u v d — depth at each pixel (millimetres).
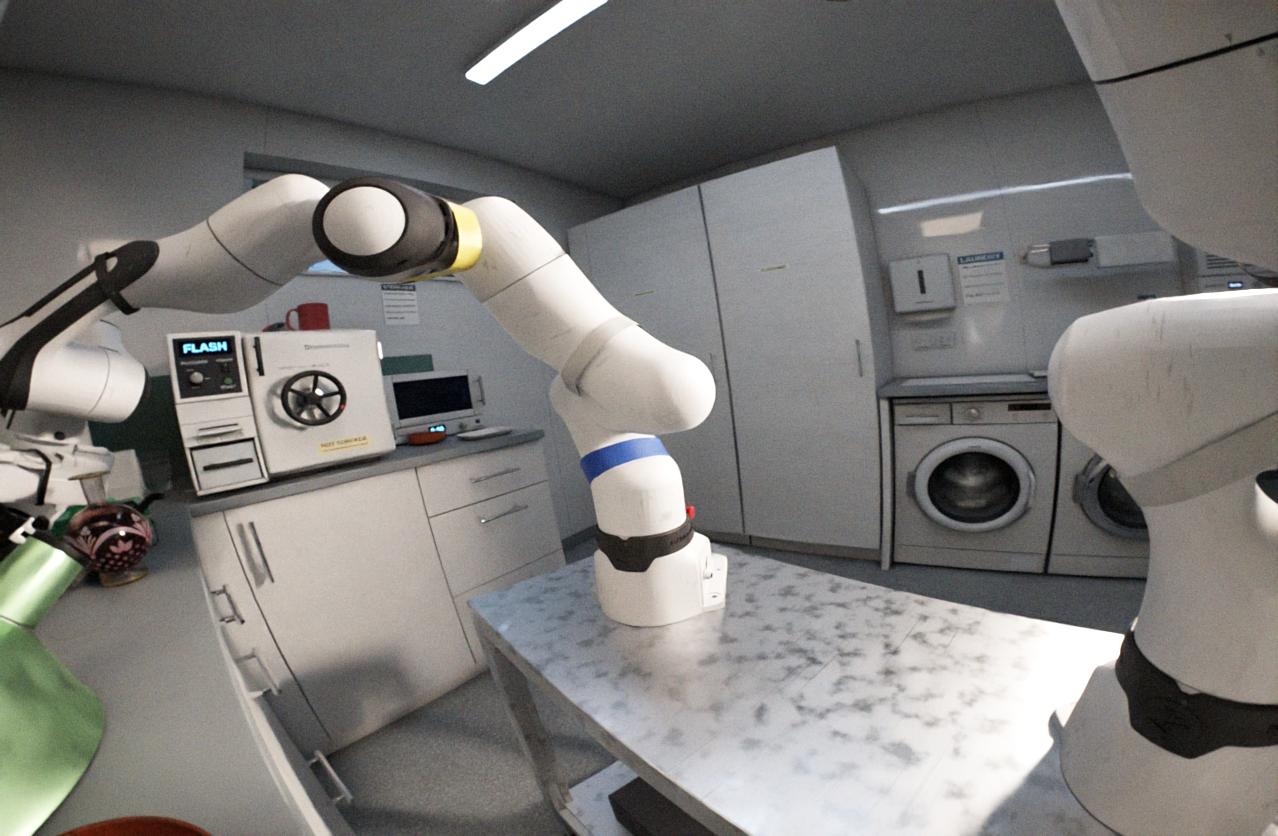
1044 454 1337
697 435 2156
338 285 1494
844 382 1709
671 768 281
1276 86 56
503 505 1337
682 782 265
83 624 245
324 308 1043
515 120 1699
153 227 987
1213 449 137
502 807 730
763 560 658
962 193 1748
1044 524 1354
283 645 798
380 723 983
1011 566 1437
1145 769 141
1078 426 207
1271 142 67
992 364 1828
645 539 505
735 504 2095
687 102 1690
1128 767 151
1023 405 1359
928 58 1306
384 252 334
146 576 359
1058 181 1486
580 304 447
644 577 513
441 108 1506
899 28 1143
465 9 980
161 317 1032
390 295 1658
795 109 1771
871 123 1890
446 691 1162
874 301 1769
